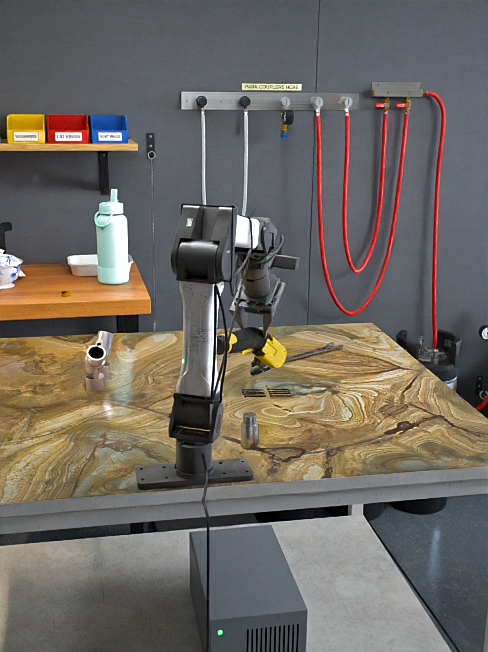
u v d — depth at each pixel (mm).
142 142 2649
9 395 1786
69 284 2425
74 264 2503
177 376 1913
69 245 2690
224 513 1422
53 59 2525
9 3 2458
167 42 2581
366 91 2756
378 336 2234
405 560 2658
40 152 2592
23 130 2374
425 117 2824
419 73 2777
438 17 2738
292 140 2749
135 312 2282
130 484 1399
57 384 1854
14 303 2212
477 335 3101
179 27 2576
